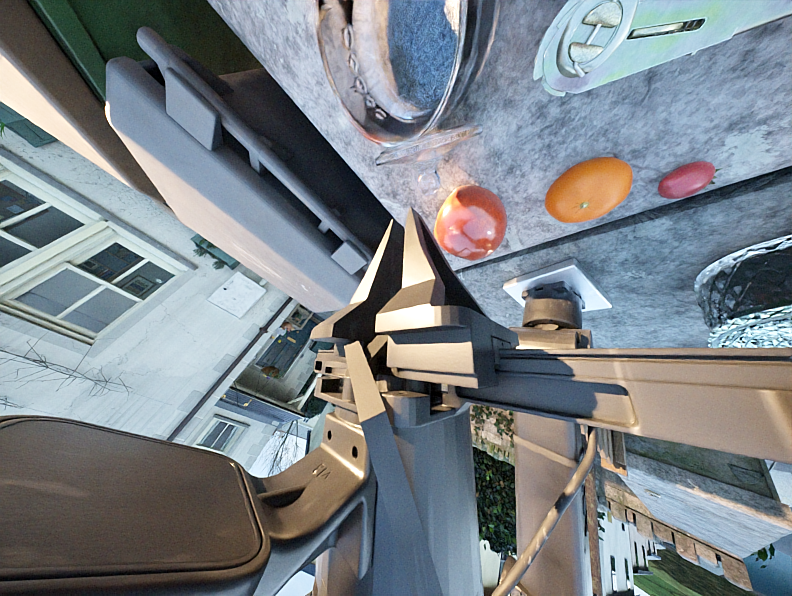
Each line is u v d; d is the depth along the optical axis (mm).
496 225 204
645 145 144
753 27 82
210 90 255
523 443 198
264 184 328
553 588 167
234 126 270
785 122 115
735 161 133
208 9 401
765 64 105
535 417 195
